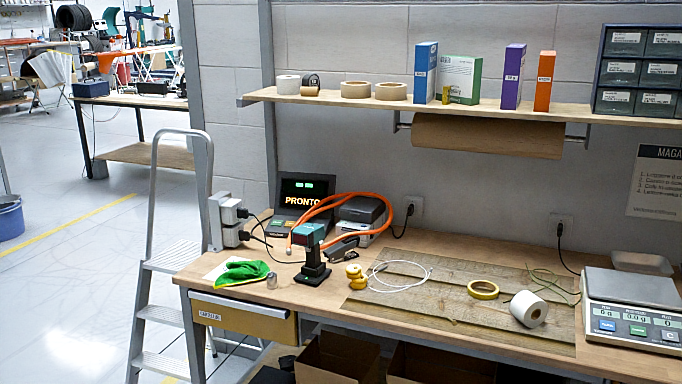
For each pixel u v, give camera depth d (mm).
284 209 2170
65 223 4533
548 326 1511
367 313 1580
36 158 6401
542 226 1976
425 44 1736
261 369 2270
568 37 1769
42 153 6607
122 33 14173
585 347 1421
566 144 1852
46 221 4579
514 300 1515
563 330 1492
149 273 2201
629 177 1812
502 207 2009
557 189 1913
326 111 2147
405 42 1972
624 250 1896
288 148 2268
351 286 1717
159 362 2177
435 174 2064
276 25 2138
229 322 1800
